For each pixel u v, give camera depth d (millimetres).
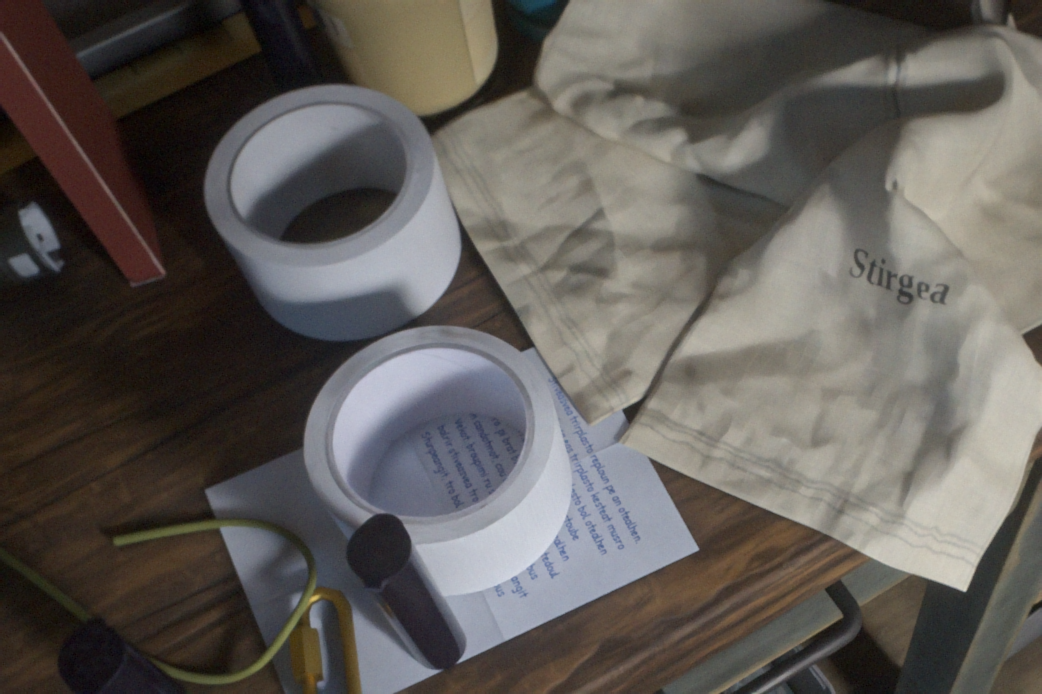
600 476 515
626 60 582
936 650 989
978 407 496
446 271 547
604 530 505
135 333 550
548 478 471
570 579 498
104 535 513
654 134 557
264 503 515
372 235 503
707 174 558
